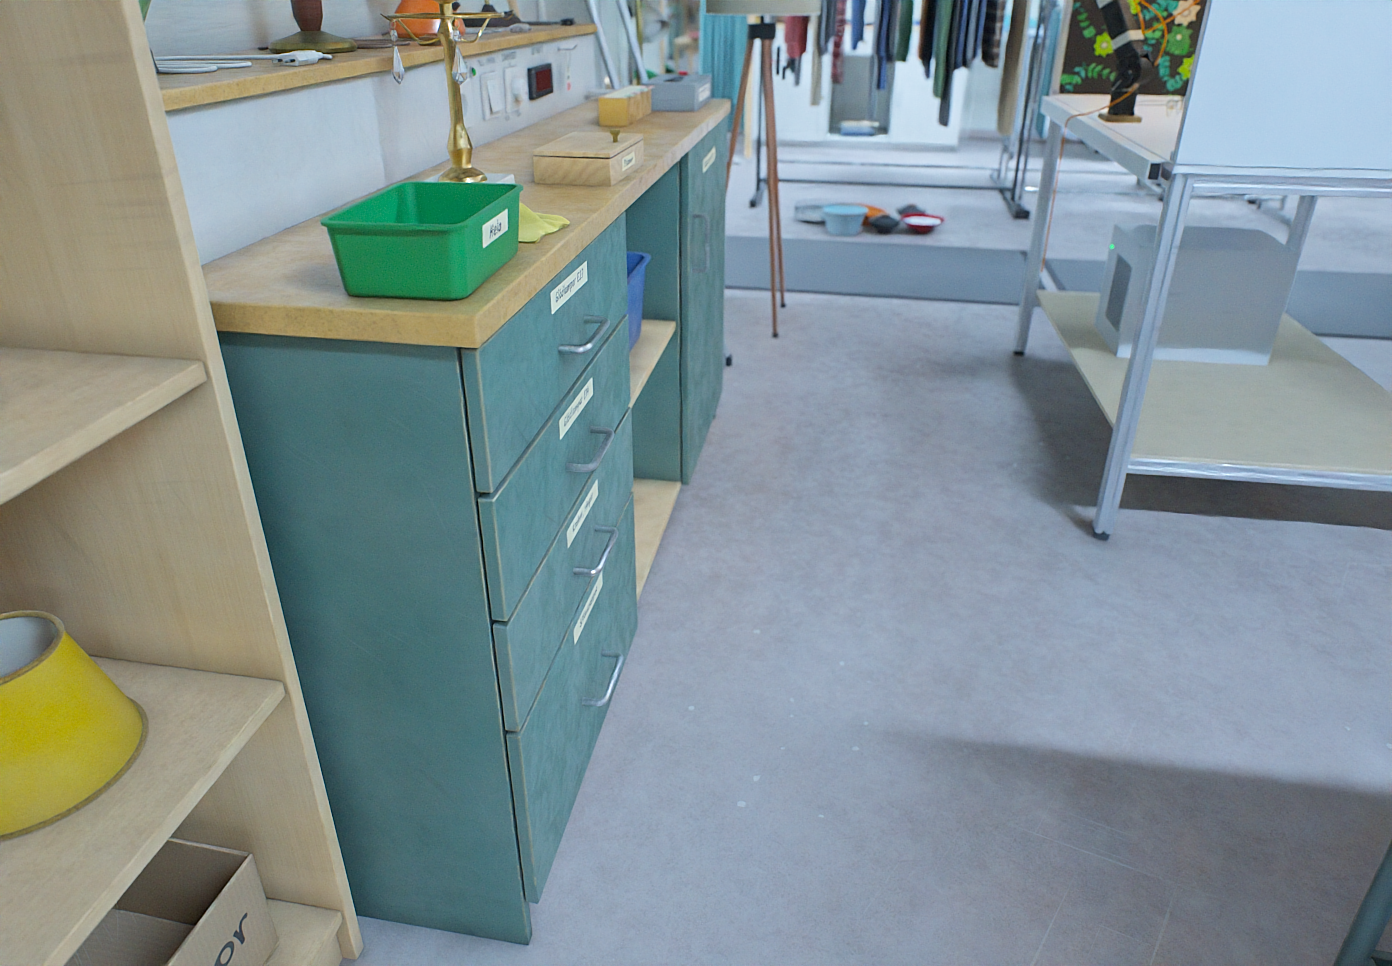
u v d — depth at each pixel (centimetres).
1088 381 239.9
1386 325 345.7
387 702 107.9
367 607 101.9
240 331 88.2
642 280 185.4
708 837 139.2
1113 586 197.0
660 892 130.7
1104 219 502.4
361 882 123.8
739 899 129.7
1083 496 231.6
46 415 73.5
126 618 100.9
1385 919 97.6
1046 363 312.3
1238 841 138.4
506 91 178.2
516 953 122.4
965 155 686.4
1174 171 176.0
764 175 589.1
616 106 189.1
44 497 95.2
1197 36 272.2
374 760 112.7
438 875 120.2
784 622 186.3
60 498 94.9
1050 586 197.1
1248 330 246.7
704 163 206.2
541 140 174.8
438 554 96.9
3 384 79.2
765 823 141.6
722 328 258.7
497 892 119.5
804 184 586.1
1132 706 164.3
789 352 321.3
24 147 78.1
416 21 168.9
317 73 114.3
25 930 74.2
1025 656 176.7
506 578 98.4
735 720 161.5
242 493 90.5
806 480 239.3
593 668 139.6
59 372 81.6
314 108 116.3
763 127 710.7
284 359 89.8
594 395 128.4
